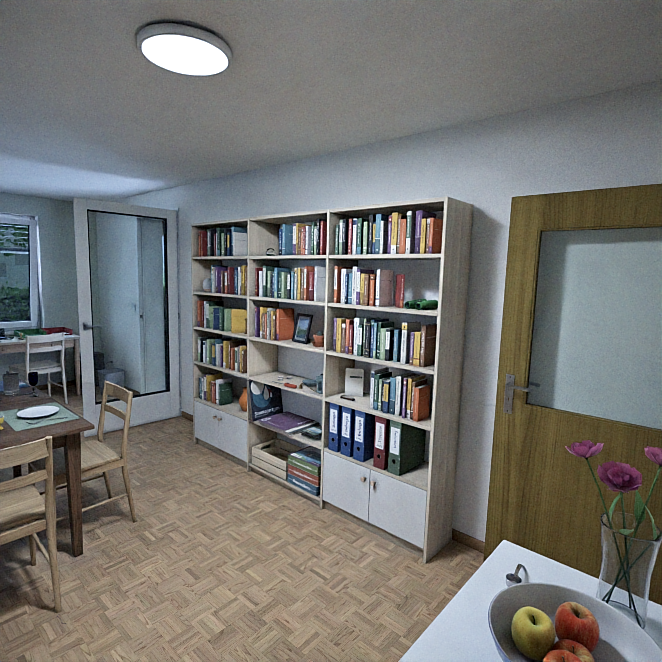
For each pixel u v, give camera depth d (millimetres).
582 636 804
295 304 3399
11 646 1826
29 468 2605
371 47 1642
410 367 2395
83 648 1826
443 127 2496
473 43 1595
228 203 3912
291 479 3132
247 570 2331
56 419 2386
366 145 2867
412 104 2175
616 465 865
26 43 1682
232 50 1693
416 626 1988
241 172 3755
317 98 2133
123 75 1938
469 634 901
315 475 2964
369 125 2496
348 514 2825
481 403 2479
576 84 1904
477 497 2539
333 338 2805
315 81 1945
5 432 2187
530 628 798
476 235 2423
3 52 1758
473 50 1644
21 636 1877
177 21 1506
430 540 2437
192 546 2521
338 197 3060
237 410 3620
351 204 2988
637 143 1911
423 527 2416
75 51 1734
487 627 920
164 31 1496
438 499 2458
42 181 4400
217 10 1436
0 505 2053
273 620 2000
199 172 3806
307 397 3390
